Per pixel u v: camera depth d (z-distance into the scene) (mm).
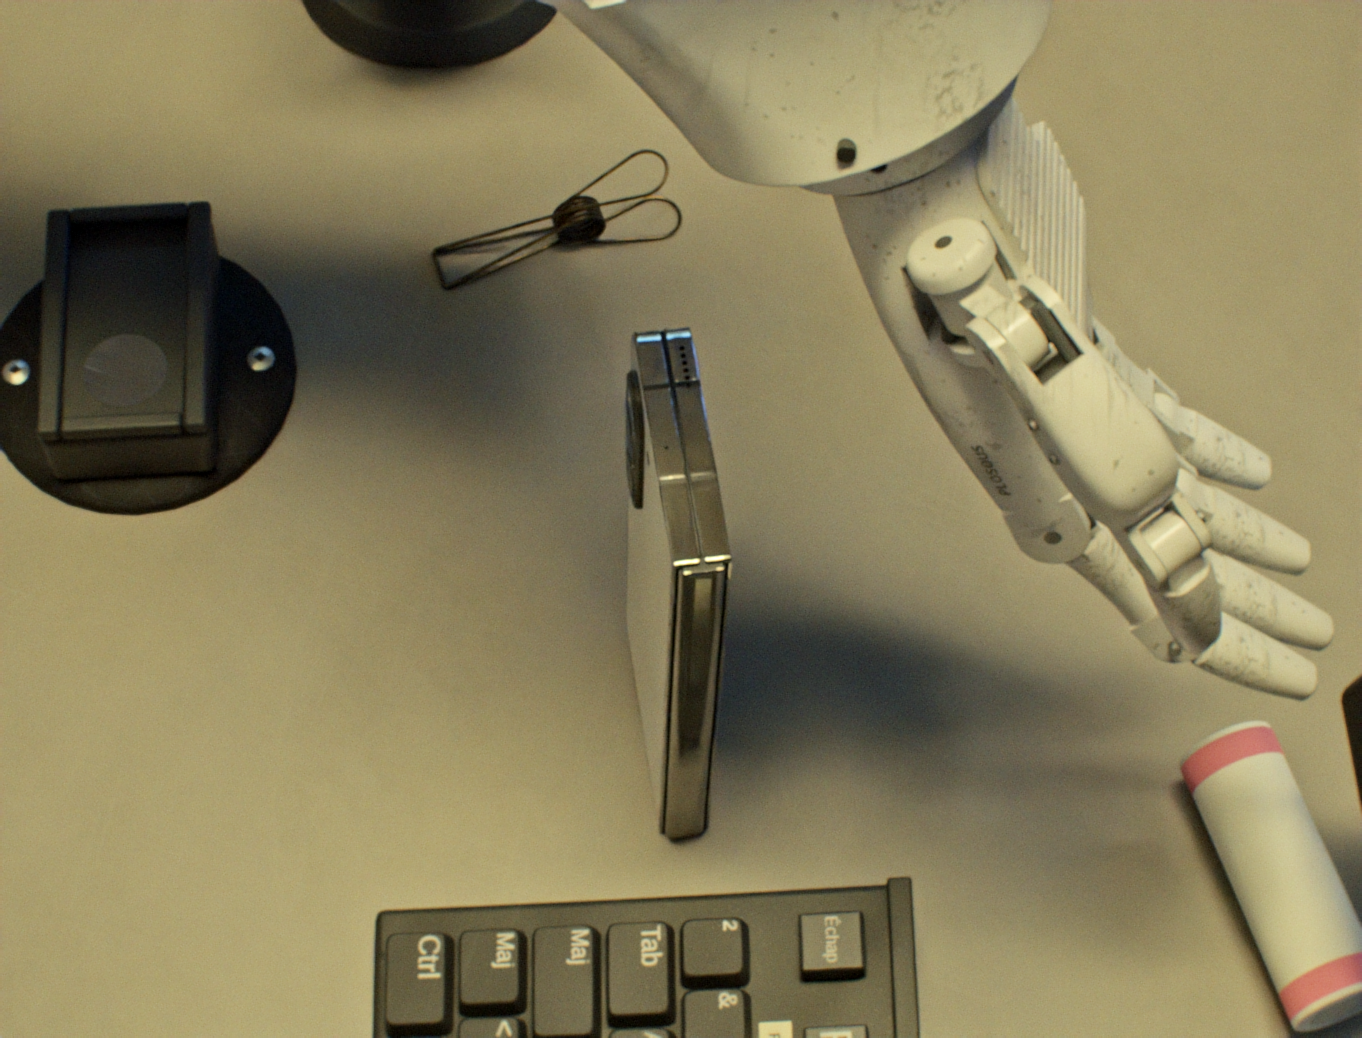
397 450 814
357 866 752
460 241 842
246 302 829
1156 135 874
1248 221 860
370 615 788
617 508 806
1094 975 741
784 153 548
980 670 784
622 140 869
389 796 762
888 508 808
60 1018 729
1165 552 555
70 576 792
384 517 803
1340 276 851
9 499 804
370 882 750
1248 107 881
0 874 748
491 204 856
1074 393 541
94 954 738
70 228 811
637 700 778
